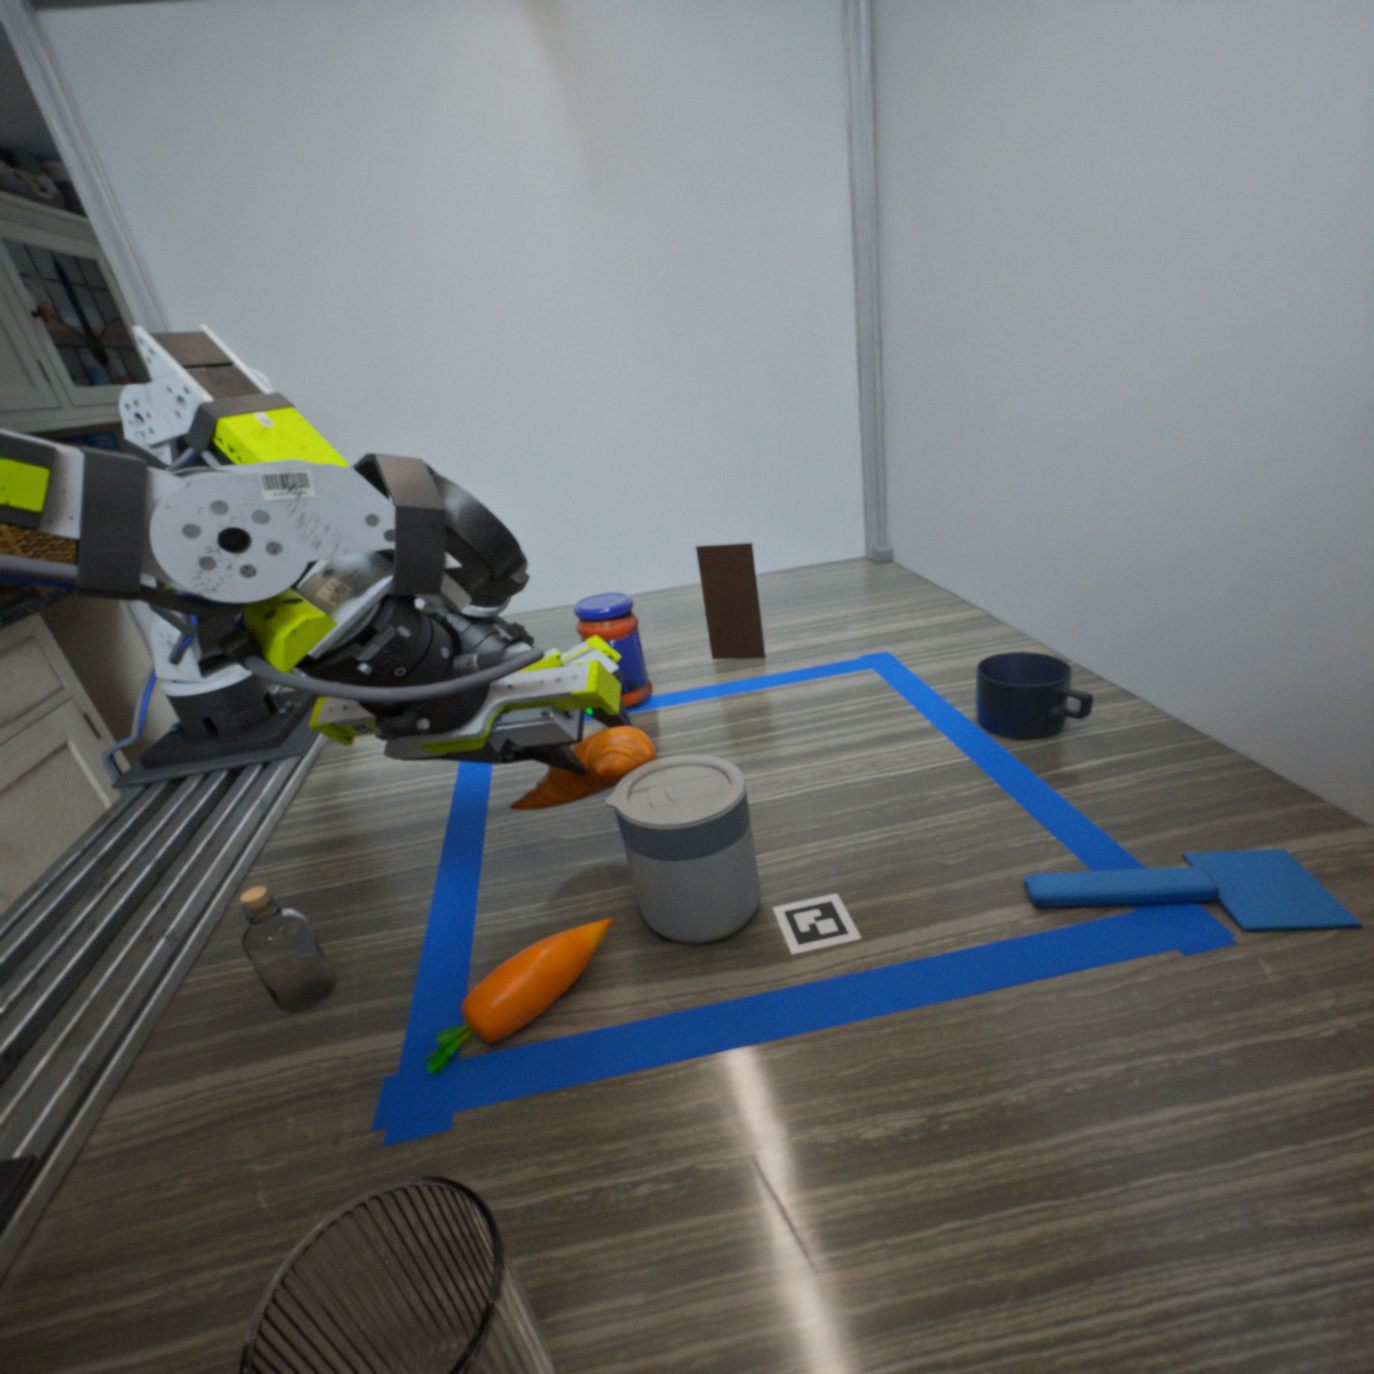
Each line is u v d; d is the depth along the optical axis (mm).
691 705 890
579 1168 392
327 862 679
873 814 647
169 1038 508
